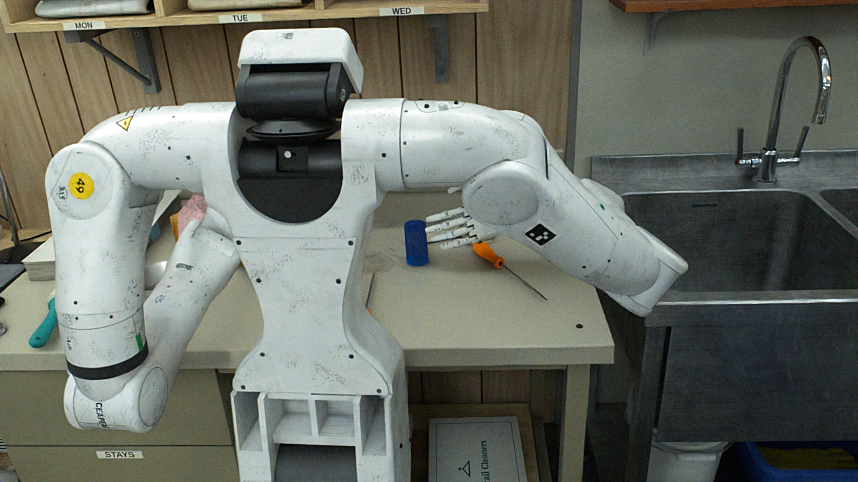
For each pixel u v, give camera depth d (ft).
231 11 4.106
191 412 4.098
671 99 5.252
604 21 5.014
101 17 4.160
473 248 4.582
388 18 5.071
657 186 5.338
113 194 2.426
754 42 5.033
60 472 4.378
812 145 5.367
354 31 5.132
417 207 5.350
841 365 3.984
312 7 4.088
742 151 5.216
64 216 2.441
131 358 2.566
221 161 2.378
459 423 6.073
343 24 5.105
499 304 4.020
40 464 4.353
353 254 2.450
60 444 4.266
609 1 4.933
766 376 4.043
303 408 2.890
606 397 6.582
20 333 3.982
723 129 5.340
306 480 2.759
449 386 6.604
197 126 2.381
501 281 4.259
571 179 2.493
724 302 3.809
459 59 5.185
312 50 2.396
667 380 4.087
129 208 2.490
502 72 5.216
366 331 2.733
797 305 3.792
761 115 5.277
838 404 4.113
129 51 5.266
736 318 3.847
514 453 5.714
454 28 5.083
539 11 5.002
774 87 5.176
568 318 3.853
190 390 4.021
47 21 4.122
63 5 4.134
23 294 4.399
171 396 4.048
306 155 2.447
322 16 3.989
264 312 2.570
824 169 5.390
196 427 4.150
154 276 4.427
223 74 5.316
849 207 5.219
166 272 3.252
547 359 3.667
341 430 2.768
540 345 3.637
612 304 5.526
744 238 5.365
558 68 5.183
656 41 5.049
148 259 4.763
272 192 2.429
